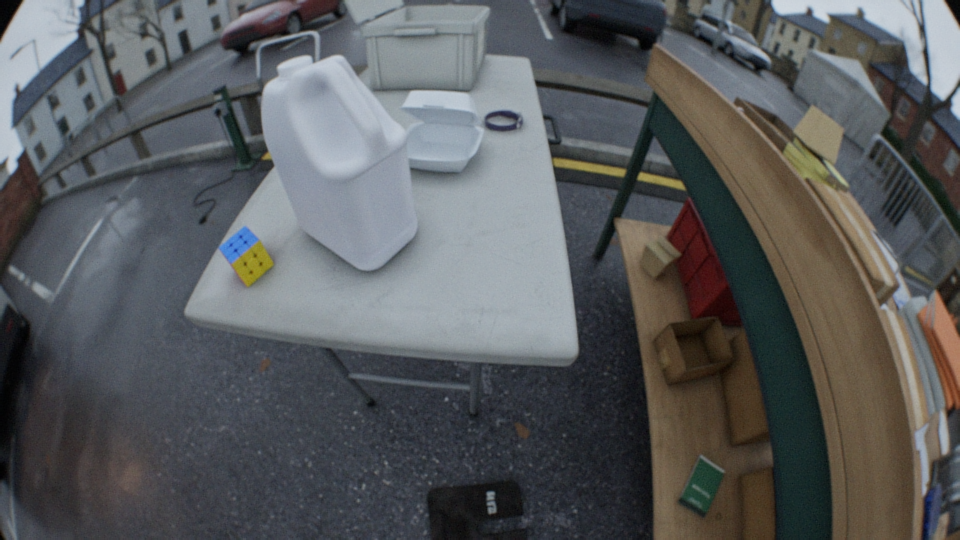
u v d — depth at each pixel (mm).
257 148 1965
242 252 387
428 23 670
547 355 391
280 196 544
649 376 872
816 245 296
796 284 335
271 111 294
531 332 402
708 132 558
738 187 477
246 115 1881
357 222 360
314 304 410
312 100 286
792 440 313
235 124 1657
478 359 404
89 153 1813
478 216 520
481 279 446
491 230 502
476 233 497
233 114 1595
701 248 961
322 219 383
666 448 744
